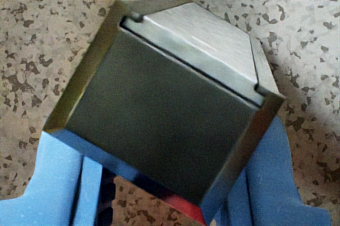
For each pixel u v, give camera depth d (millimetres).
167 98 114
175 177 115
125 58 113
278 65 239
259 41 230
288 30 238
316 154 241
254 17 238
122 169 117
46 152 154
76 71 117
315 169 242
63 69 243
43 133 161
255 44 204
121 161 115
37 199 137
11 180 247
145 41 113
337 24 237
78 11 241
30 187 143
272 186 143
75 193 140
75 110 114
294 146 241
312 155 241
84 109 114
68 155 151
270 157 153
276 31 238
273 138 159
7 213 134
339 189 242
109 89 114
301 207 137
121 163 115
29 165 246
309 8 237
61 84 243
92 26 241
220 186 116
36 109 244
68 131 115
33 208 135
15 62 243
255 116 113
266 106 114
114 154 115
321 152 241
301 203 139
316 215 135
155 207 245
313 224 133
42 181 143
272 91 114
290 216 134
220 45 140
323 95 239
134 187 245
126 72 114
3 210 135
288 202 138
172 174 115
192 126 114
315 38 238
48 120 118
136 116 114
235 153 114
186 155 114
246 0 238
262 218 134
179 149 114
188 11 180
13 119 245
